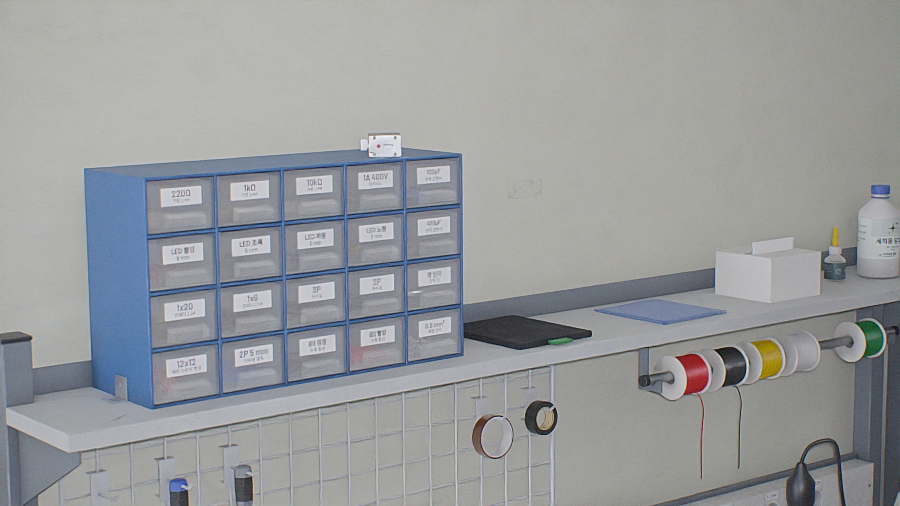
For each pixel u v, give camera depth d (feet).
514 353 7.777
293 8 7.722
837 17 10.142
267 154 7.720
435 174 7.508
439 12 8.251
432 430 8.514
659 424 9.556
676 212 9.454
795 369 9.300
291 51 7.740
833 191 10.299
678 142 9.402
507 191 8.653
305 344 7.167
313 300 7.168
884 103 10.516
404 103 8.178
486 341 8.020
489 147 8.545
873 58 10.399
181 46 7.382
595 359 9.181
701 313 8.650
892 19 10.474
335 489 8.172
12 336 6.822
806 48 9.996
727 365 8.907
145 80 7.290
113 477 7.404
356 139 8.023
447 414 8.564
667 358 8.780
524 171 8.711
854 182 10.416
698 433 9.770
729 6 9.541
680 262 9.519
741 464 10.039
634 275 9.299
